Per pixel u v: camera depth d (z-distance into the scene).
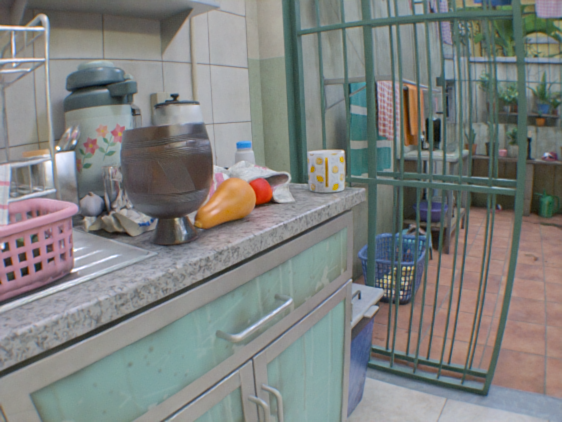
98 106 0.708
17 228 0.331
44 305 0.335
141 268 0.432
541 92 4.431
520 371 1.322
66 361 0.338
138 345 0.413
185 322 0.472
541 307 1.791
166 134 0.453
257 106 1.452
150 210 0.483
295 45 1.376
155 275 0.412
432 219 2.843
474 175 4.100
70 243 0.407
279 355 0.673
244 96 1.372
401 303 2.027
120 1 0.796
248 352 0.588
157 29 1.024
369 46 1.222
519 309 1.814
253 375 0.613
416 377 1.388
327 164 0.771
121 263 0.437
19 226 0.332
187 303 0.474
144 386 0.422
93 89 0.705
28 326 0.293
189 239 0.522
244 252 0.532
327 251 0.766
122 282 0.393
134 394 0.410
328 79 1.801
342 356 0.911
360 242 2.404
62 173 0.615
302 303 0.707
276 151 1.482
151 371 0.431
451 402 1.234
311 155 0.815
